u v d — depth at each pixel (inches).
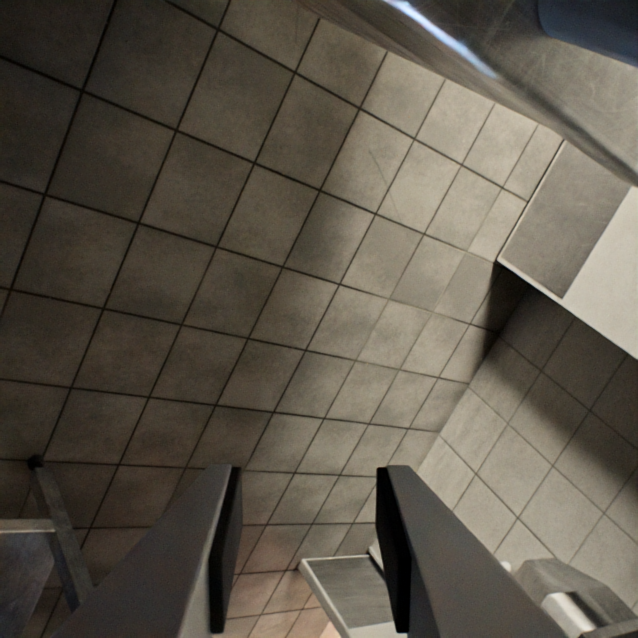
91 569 75.27
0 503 64.56
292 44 56.69
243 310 68.11
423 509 4.42
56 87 48.99
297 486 87.02
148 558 3.79
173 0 50.15
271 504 86.10
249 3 53.14
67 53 48.26
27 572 57.83
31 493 65.85
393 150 67.82
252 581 92.36
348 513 96.21
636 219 72.09
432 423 95.84
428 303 82.36
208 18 52.10
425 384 90.33
